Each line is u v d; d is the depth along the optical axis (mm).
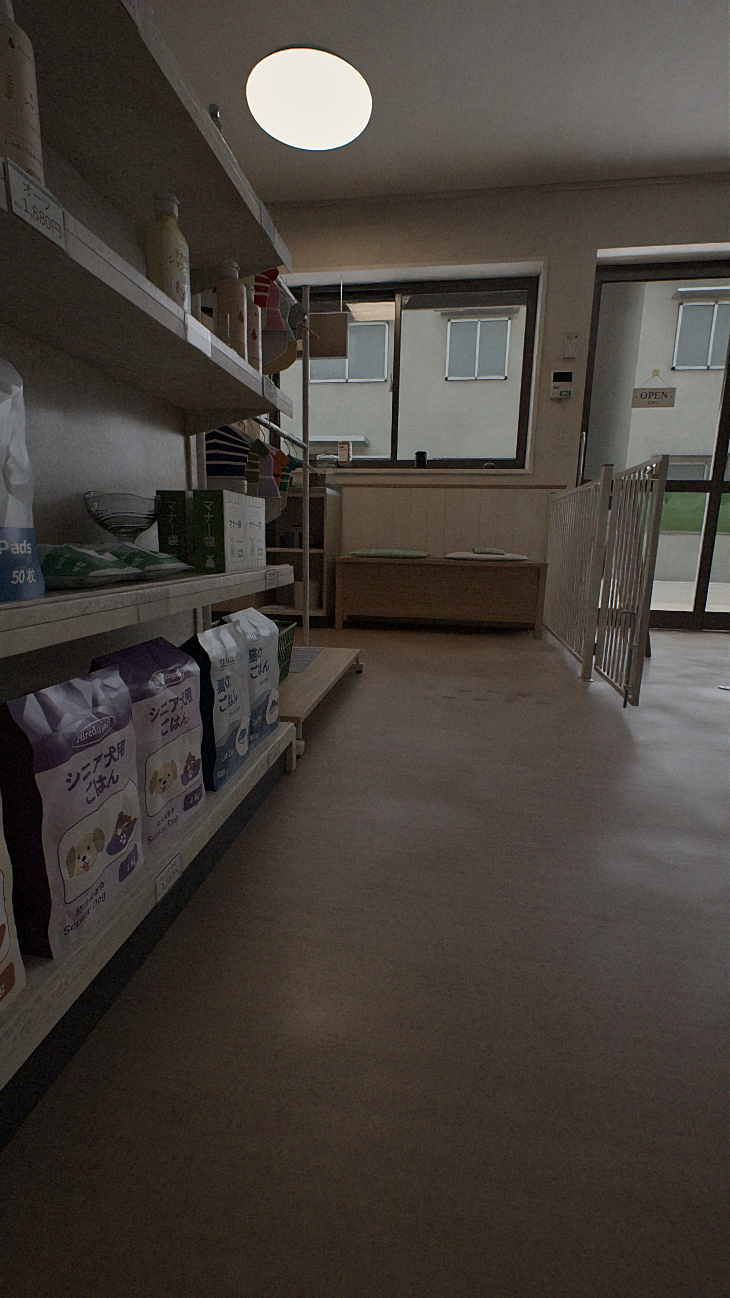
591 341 3315
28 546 512
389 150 2787
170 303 651
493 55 2228
